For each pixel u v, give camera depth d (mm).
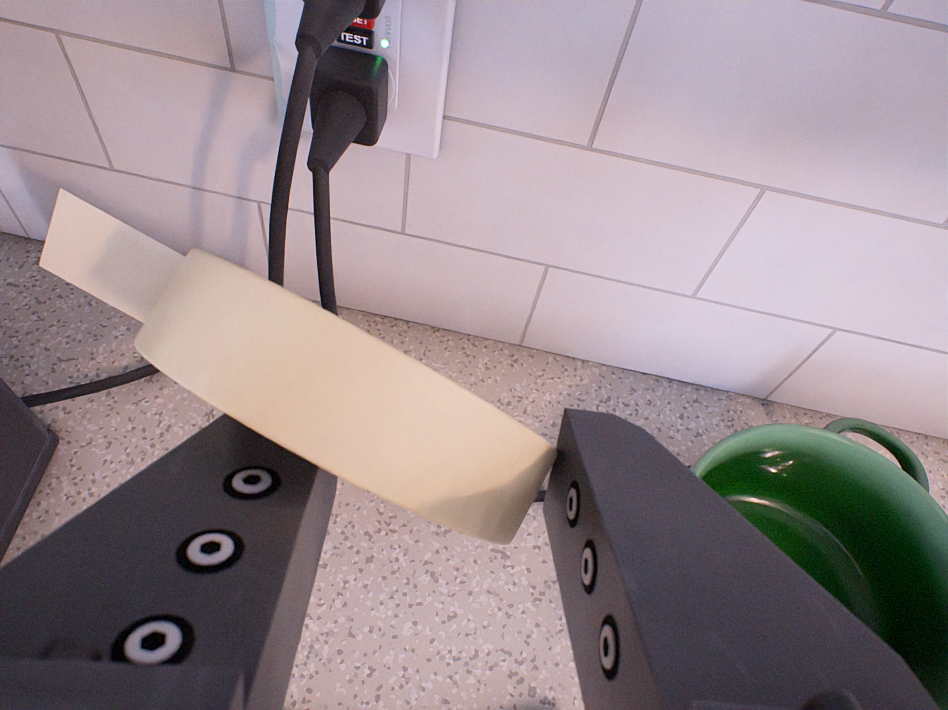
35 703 58
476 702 303
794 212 290
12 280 393
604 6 233
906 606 321
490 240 338
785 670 80
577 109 268
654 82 252
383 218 339
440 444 105
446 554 337
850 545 349
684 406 401
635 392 403
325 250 254
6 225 402
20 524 321
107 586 79
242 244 376
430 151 291
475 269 358
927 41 223
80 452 343
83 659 64
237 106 297
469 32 249
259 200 344
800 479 347
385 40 250
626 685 85
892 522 324
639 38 240
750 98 251
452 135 289
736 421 400
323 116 243
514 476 116
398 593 325
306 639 309
